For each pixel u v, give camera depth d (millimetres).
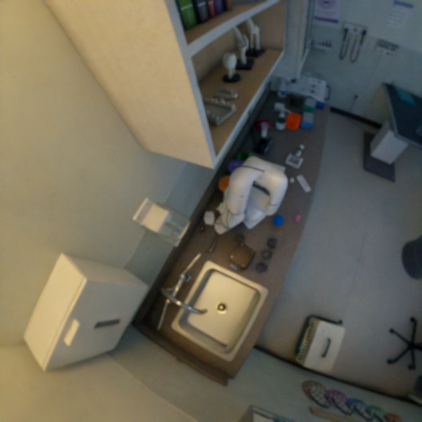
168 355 715
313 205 1857
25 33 147
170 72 224
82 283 333
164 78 239
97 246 489
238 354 744
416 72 1086
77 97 285
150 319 906
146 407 352
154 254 805
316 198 1880
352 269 1481
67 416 207
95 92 313
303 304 1484
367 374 999
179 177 753
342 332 1072
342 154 2023
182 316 917
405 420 436
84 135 338
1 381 178
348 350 1171
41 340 292
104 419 250
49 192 313
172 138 389
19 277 287
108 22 166
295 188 1039
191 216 1004
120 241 575
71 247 406
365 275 1415
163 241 837
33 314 325
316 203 1857
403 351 960
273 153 1178
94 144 370
